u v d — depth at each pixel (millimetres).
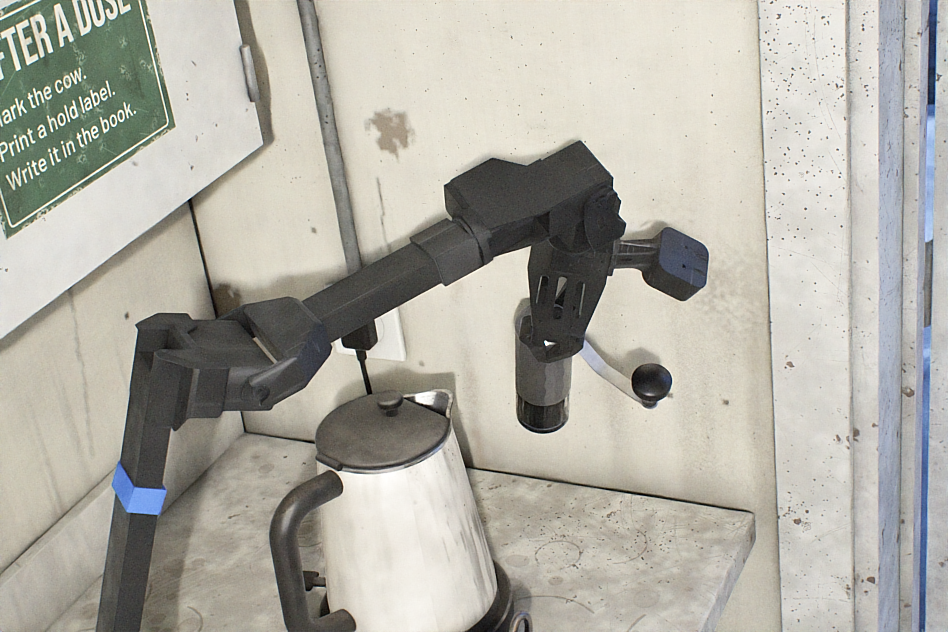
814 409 1402
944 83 1432
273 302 1112
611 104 1356
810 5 1216
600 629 1361
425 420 1293
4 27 1037
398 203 1513
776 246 1336
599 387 1518
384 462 1252
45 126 1083
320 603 1410
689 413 1486
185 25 1219
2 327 1065
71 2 1095
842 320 1344
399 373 1624
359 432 1287
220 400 1033
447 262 1106
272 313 1097
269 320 1090
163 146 1209
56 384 1467
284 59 1486
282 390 1050
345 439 1282
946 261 1519
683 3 1280
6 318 1067
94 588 1513
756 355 1420
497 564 1426
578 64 1351
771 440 1460
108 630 1109
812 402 1399
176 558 1540
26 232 1077
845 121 1252
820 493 1445
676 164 1358
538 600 1408
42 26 1070
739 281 1389
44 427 1458
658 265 1198
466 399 1601
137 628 1107
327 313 1086
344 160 1515
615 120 1363
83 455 1514
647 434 1521
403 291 1101
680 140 1344
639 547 1458
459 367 1584
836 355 1364
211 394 1028
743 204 1349
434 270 1106
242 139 1308
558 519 1515
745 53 1278
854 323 1358
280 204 1579
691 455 1510
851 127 1269
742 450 1481
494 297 1519
